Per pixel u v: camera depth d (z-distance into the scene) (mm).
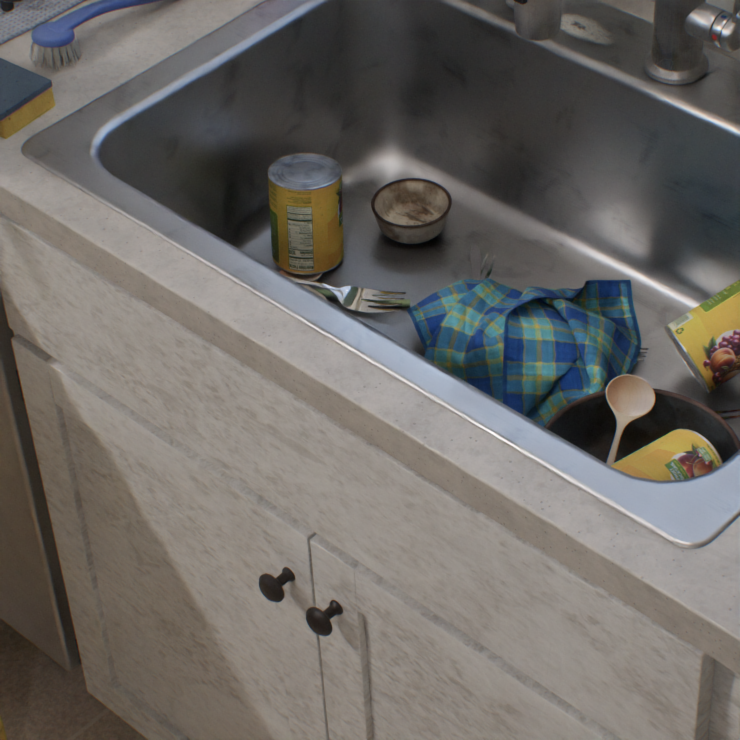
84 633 2389
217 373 1830
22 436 2230
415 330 2055
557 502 1564
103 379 2001
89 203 1873
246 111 2093
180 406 1915
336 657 1959
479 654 1762
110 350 1956
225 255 1804
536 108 2086
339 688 1989
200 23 2090
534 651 1696
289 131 2155
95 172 1904
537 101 2080
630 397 1859
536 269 2118
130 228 1842
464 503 1657
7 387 2177
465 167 2207
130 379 1959
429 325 1979
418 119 2225
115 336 1933
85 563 2276
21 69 1988
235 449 1883
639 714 1632
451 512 1673
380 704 1963
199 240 1821
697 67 1969
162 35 2077
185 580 2131
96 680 2441
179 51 2048
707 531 1531
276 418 1797
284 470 1837
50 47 2018
